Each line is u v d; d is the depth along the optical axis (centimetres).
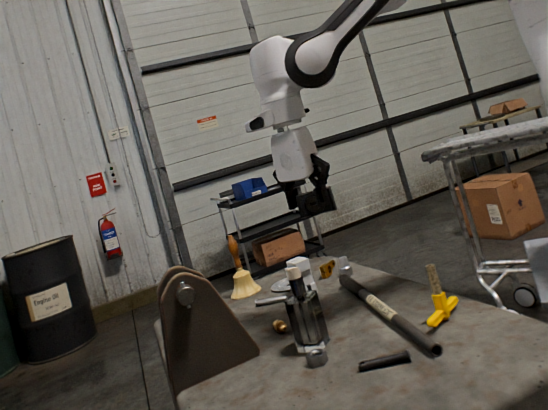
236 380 81.9
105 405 277.5
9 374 380.7
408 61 599.7
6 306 433.1
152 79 494.7
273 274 139.5
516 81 651.1
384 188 564.9
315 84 90.1
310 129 544.2
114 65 491.7
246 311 114.8
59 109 468.7
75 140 470.0
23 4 471.6
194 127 502.1
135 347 358.7
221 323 87.5
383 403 63.7
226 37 526.5
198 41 515.7
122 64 481.3
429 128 596.4
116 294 463.5
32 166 455.2
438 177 591.1
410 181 577.1
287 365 82.0
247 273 128.3
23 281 385.7
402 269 359.2
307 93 549.1
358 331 87.0
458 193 386.8
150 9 503.4
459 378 64.4
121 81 489.3
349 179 551.4
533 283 274.1
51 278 390.7
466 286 296.3
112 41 491.7
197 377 84.9
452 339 74.8
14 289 389.1
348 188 549.8
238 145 514.6
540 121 236.3
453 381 64.1
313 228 529.3
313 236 528.0
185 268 94.3
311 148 98.0
